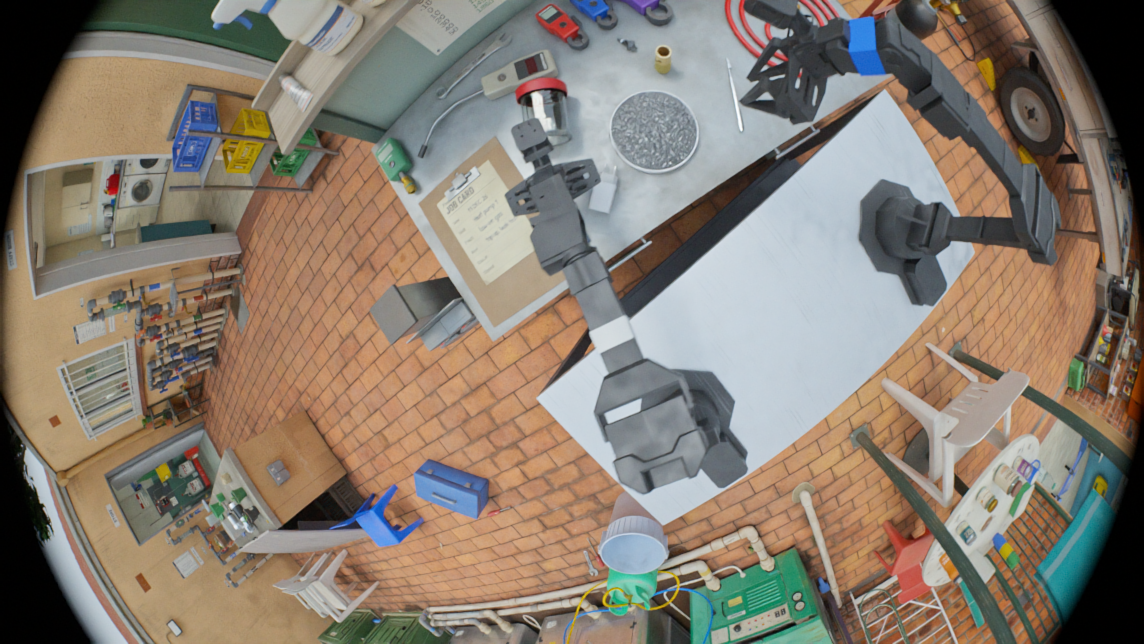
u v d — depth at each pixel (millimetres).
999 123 730
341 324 1903
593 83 578
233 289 2161
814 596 1331
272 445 1793
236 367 2400
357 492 2250
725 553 1719
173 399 2370
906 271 532
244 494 1461
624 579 1475
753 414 697
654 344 709
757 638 1231
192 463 3581
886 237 510
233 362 2400
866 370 617
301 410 2211
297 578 2363
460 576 2244
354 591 2906
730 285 652
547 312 1608
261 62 1039
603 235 644
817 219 582
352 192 1691
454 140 657
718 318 671
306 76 378
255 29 1019
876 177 524
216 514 1689
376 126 661
